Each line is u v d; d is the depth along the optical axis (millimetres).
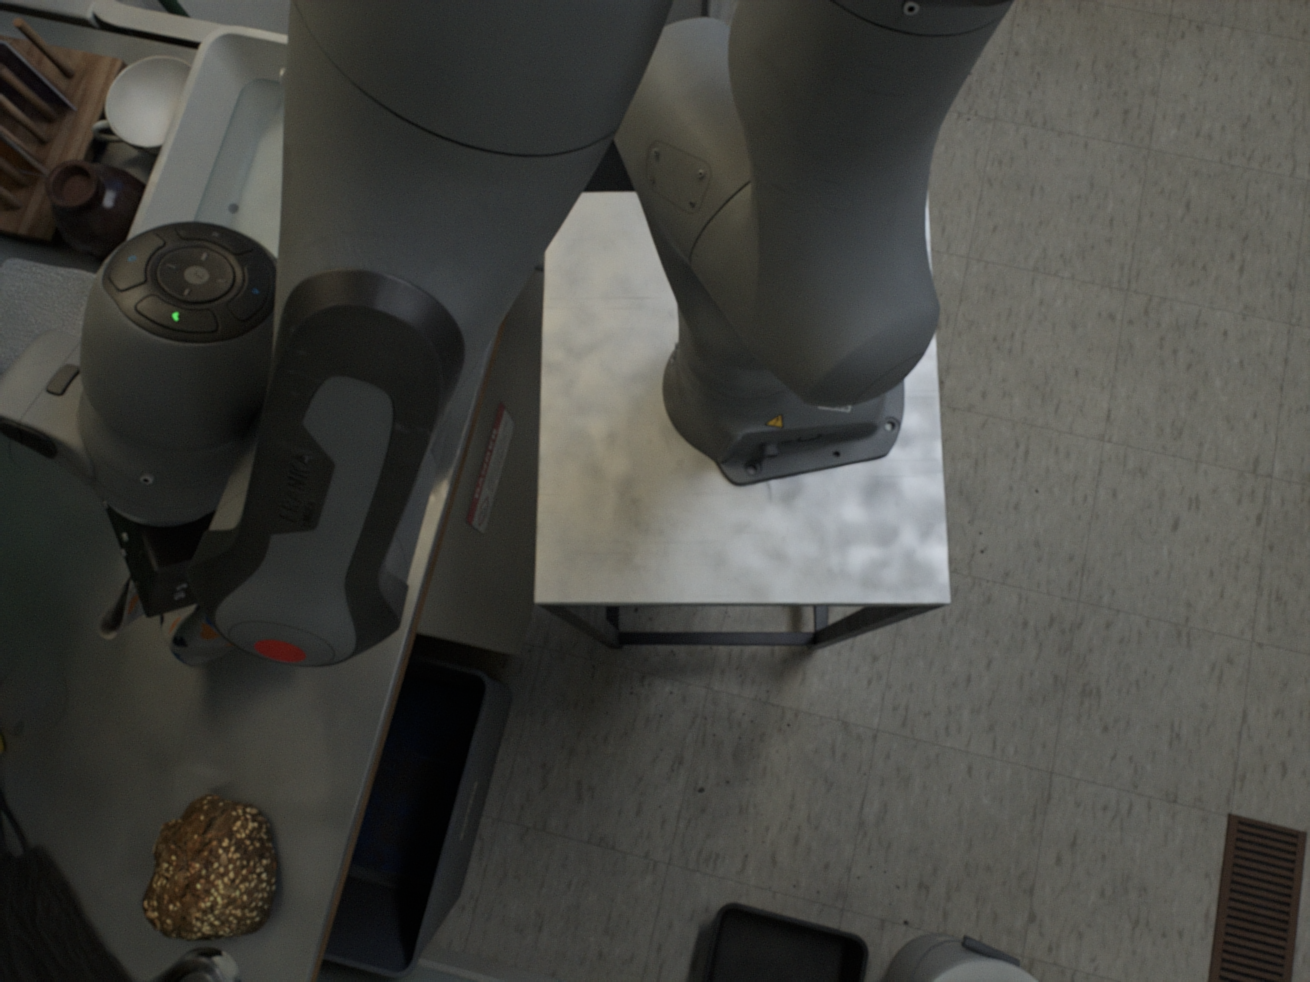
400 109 276
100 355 429
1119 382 1805
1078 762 1671
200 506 542
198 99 855
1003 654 1712
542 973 1630
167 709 845
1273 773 1657
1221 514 1750
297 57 291
